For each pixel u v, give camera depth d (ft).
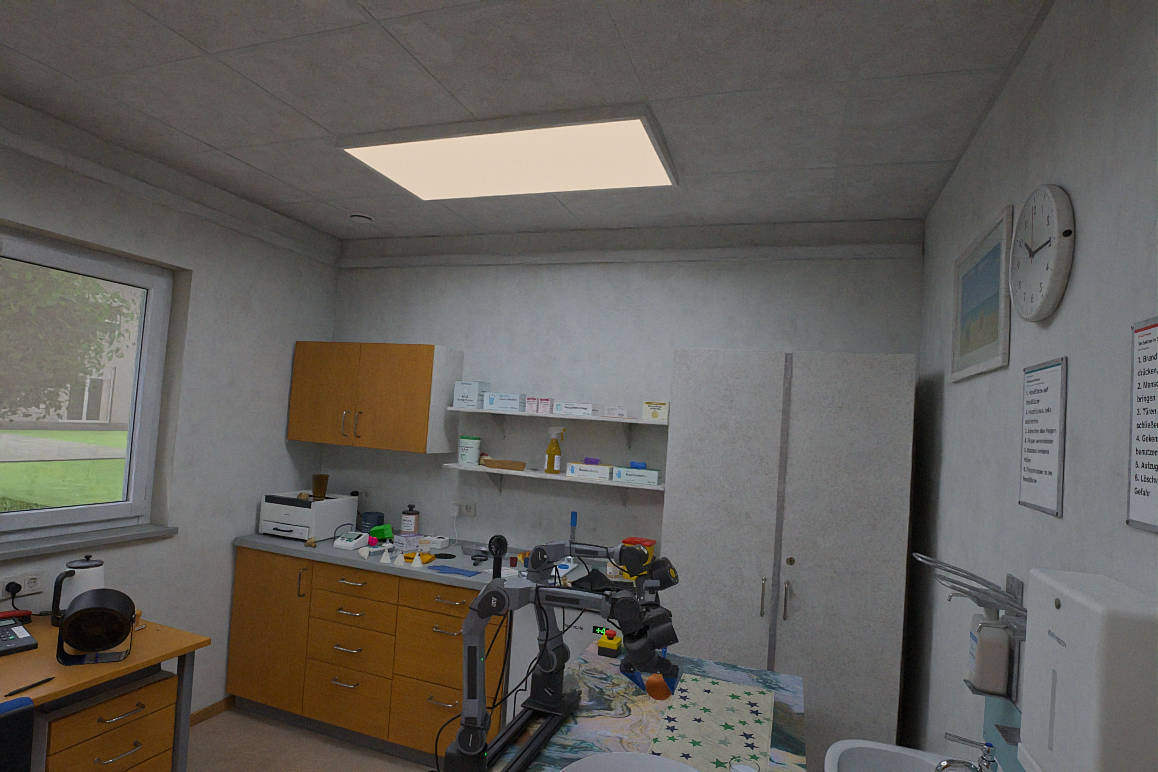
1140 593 2.888
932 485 7.713
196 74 6.333
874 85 5.716
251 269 10.522
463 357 11.430
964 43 4.990
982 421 5.791
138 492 9.153
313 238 11.840
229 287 10.127
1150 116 3.105
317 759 9.148
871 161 7.309
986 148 6.043
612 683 6.448
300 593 9.925
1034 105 4.771
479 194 9.031
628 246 10.543
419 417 10.448
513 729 5.151
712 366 8.205
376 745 9.521
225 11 5.247
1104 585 3.026
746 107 6.302
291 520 10.541
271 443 11.127
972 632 4.767
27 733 4.520
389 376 10.704
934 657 7.060
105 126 7.725
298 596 9.788
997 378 5.416
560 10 4.987
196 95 6.789
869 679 7.331
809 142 6.957
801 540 7.695
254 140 7.919
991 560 5.299
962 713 5.827
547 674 5.612
